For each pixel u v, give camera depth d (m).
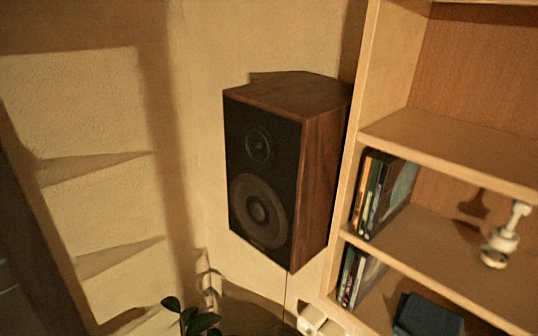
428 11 0.412
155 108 0.828
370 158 0.392
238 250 1.031
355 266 0.476
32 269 0.375
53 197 0.723
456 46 0.411
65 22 0.618
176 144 0.920
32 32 0.588
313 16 0.543
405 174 0.447
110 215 0.848
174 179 0.963
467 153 0.345
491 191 0.444
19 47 0.583
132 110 0.784
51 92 0.644
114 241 0.888
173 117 0.879
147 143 0.850
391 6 0.336
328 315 0.822
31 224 0.355
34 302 0.396
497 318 0.349
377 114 0.416
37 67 0.613
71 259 0.813
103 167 0.784
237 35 0.684
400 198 0.478
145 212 0.929
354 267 0.478
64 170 0.719
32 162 0.666
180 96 0.870
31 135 0.647
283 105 0.392
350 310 0.523
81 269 0.844
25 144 0.645
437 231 0.472
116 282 0.946
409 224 0.484
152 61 0.775
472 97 0.419
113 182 0.819
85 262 0.845
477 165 0.321
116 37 0.695
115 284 0.946
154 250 1.010
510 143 0.375
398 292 0.564
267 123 0.400
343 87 0.479
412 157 0.350
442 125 0.418
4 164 0.316
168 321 1.195
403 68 0.422
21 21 0.572
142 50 0.747
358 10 0.486
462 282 0.389
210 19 0.725
